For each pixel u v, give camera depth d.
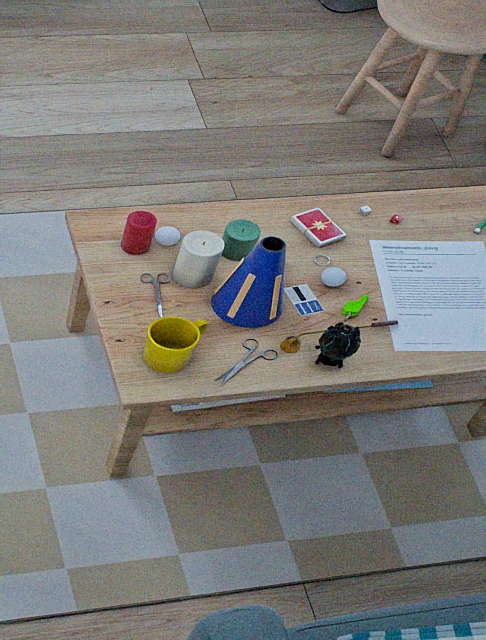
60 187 3.179
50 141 3.262
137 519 2.680
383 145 3.431
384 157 3.406
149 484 2.731
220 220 2.654
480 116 3.553
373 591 2.671
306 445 2.846
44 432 2.766
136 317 2.480
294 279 2.593
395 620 2.194
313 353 2.493
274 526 2.718
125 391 2.380
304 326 2.528
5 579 2.560
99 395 2.841
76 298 2.797
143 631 2.547
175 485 2.739
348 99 3.415
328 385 2.458
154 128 3.342
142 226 2.499
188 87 3.448
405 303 2.599
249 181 3.284
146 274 2.544
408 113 3.275
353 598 2.656
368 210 2.710
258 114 3.428
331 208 2.719
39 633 2.513
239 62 3.534
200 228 2.633
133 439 2.579
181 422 2.660
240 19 3.637
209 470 2.773
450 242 2.711
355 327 2.405
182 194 3.225
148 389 2.390
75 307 2.829
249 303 2.452
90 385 2.852
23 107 3.316
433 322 2.582
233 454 2.805
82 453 2.751
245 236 2.551
